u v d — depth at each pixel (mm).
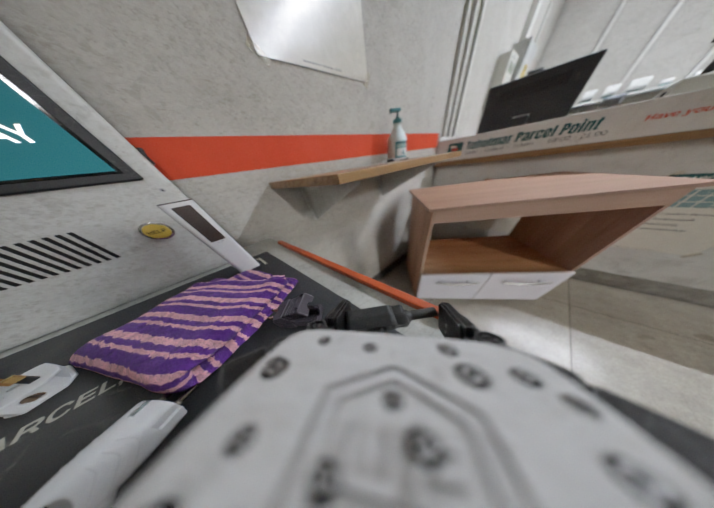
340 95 449
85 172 197
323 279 260
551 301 883
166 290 301
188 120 290
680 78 1277
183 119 285
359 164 606
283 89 360
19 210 184
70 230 211
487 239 1004
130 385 153
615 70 1401
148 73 245
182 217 219
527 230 876
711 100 467
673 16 1164
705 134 500
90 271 237
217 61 283
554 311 831
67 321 243
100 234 228
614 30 1303
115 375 145
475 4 639
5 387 150
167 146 286
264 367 50
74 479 79
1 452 122
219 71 289
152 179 238
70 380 163
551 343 707
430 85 680
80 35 203
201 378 135
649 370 586
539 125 677
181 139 293
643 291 844
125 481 101
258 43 304
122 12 214
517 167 818
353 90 468
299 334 68
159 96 259
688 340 647
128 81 237
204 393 138
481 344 55
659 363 599
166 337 162
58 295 227
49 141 175
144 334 172
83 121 186
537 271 707
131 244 252
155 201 250
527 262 767
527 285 767
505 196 509
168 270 297
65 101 175
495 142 789
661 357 613
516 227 948
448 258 887
